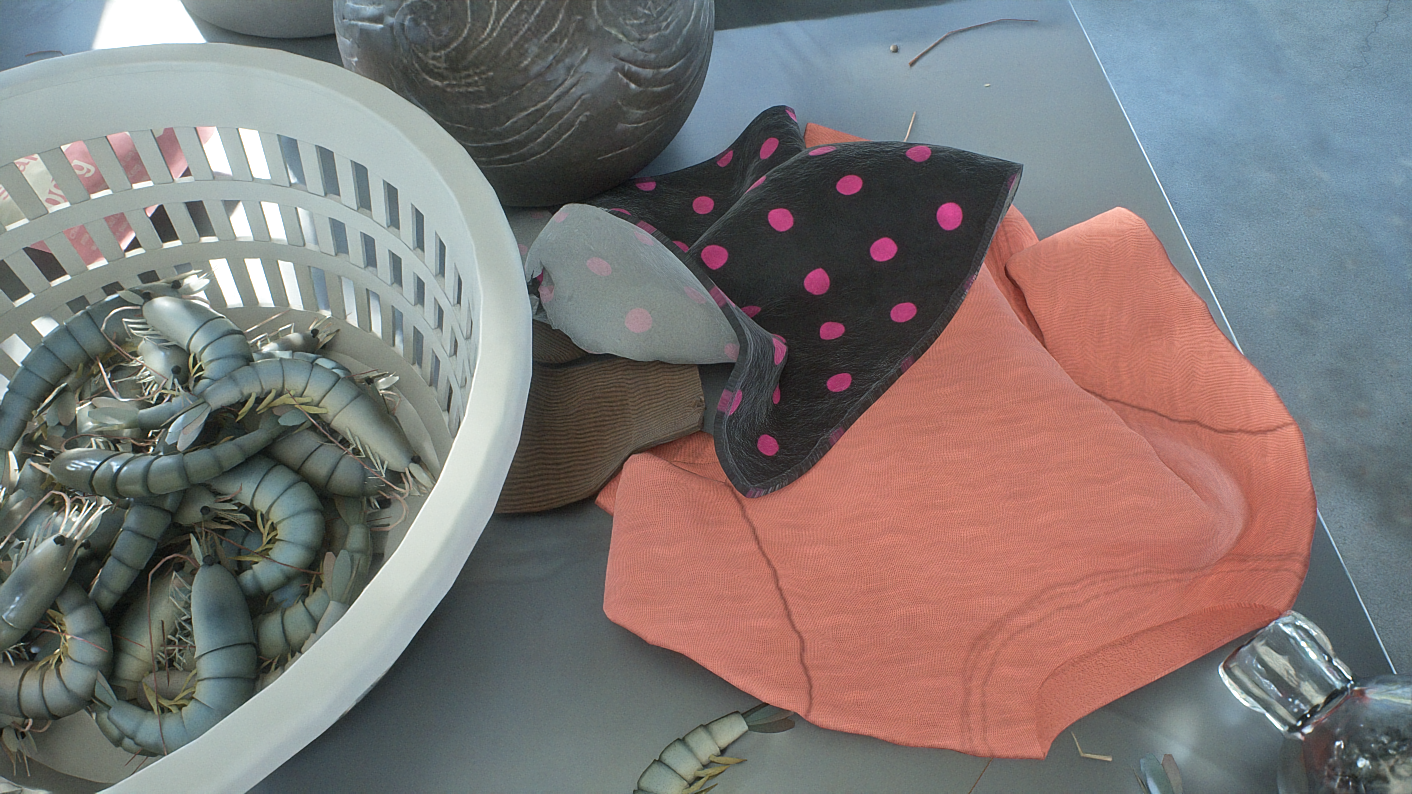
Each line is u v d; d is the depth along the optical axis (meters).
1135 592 0.358
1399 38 1.790
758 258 0.412
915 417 0.377
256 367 0.367
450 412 0.392
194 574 0.357
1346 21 1.818
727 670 0.343
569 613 0.375
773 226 0.414
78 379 0.382
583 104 0.399
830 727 0.341
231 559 0.363
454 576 0.265
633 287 0.409
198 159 0.391
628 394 0.421
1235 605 0.357
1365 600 1.244
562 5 0.381
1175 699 0.351
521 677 0.363
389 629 0.249
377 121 0.347
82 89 0.368
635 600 0.348
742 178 0.475
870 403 0.390
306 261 0.415
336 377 0.382
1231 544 0.362
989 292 0.407
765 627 0.356
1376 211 1.577
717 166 0.488
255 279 0.465
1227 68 1.760
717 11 0.557
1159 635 0.359
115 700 0.331
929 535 0.371
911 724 0.344
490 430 0.277
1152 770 0.329
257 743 0.234
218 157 0.509
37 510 0.363
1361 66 1.754
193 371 0.367
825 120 0.509
